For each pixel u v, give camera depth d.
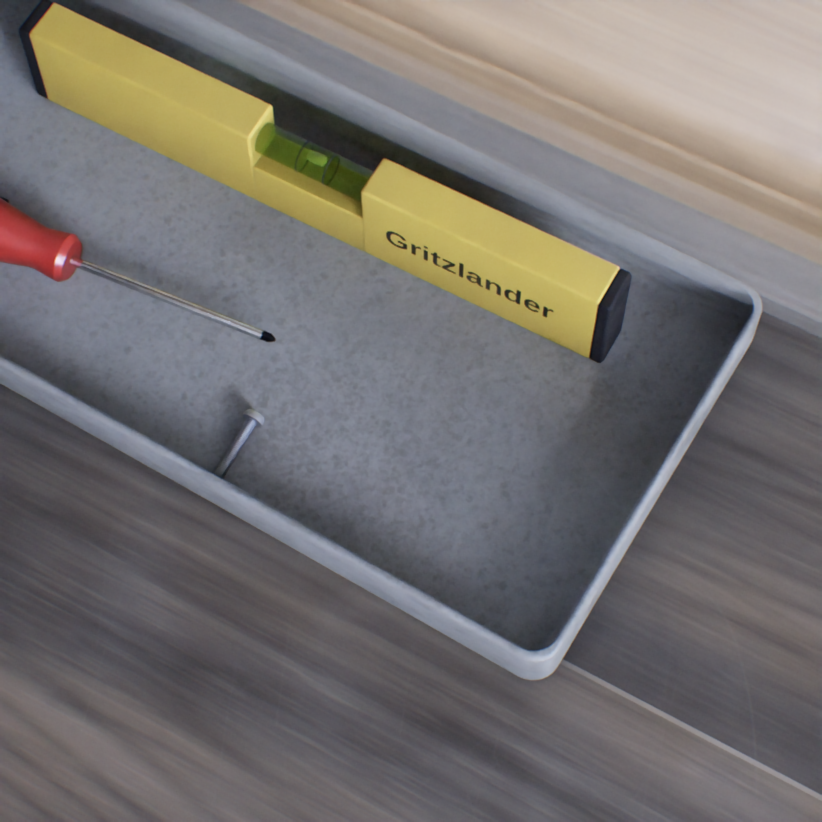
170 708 0.782
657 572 0.808
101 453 0.835
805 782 0.767
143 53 0.865
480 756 0.772
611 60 0.388
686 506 0.822
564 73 0.399
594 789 0.766
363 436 0.833
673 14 0.393
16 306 0.864
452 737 0.776
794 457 0.832
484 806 0.763
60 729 0.779
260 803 0.764
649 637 0.795
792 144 0.380
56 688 0.787
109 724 0.780
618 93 0.395
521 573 0.804
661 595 0.803
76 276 0.871
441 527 0.813
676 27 0.391
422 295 0.865
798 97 0.383
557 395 0.842
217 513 0.821
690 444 0.835
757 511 0.820
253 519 0.805
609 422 0.836
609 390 0.843
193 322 0.860
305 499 0.820
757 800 0.764
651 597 0.803
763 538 0.815
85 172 0.896
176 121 0.865
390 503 0.819
